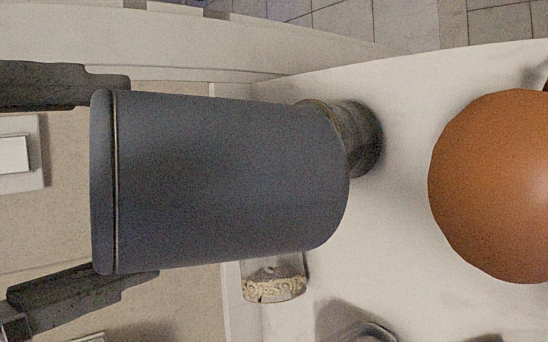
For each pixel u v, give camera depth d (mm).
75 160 366
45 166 346
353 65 340
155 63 408
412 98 294
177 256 144
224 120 149
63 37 339
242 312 509
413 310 317
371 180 341
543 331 221
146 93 148
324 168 164
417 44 1127
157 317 443
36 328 122
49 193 351
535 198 139
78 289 140
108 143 120
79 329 380
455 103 264
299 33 544
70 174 364
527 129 139
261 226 154
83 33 351
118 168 120
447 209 175
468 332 273
